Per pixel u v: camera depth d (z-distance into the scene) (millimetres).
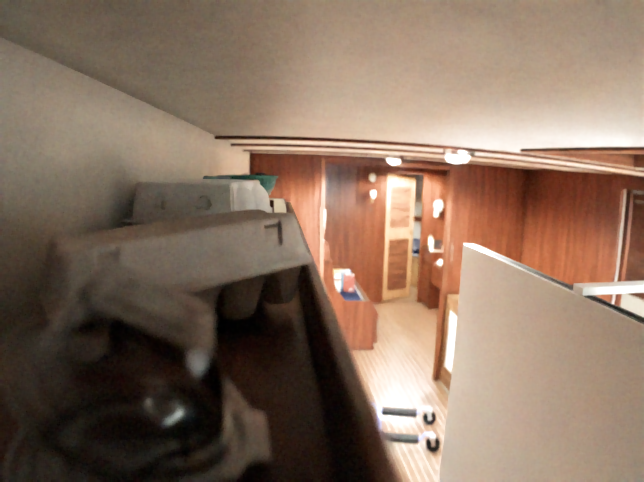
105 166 550
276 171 3896
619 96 441
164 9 277
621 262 2917
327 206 6724
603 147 1063
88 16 272
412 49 378
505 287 1145
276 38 362
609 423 709
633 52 282
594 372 766
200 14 293
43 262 384
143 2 260
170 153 929
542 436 932
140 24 305
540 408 950
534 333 996
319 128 1268
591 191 3196
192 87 594
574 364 833
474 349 1327
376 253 6945
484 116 777
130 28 312
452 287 4297
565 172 3552
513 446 1059
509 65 394
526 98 550
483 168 4138
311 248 4050
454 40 337
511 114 713
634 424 642
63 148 421
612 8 215
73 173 450
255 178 1465
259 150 3100
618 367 698
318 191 3973
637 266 4259
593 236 3181
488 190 4182
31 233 360
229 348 334
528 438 991
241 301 369
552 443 889
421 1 261
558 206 3675
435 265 6420
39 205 374
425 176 6843
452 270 4267
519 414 1043
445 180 6895
